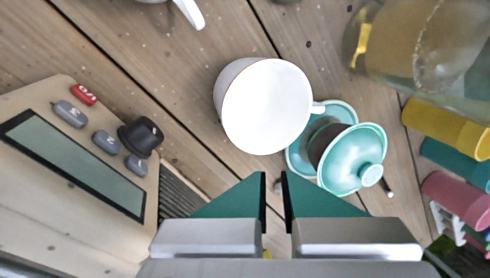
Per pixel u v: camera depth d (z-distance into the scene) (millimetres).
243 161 276
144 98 204
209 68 213
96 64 181
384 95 314
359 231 56
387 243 52
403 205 480
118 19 173
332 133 245
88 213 103
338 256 53
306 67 251
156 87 204
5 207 88
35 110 114
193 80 213
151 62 194
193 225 62
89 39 179
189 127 232
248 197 78
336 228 57
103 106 184
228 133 185
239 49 216
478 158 276
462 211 400
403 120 344
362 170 226
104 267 116
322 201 73
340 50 257
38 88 128
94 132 147
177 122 228
